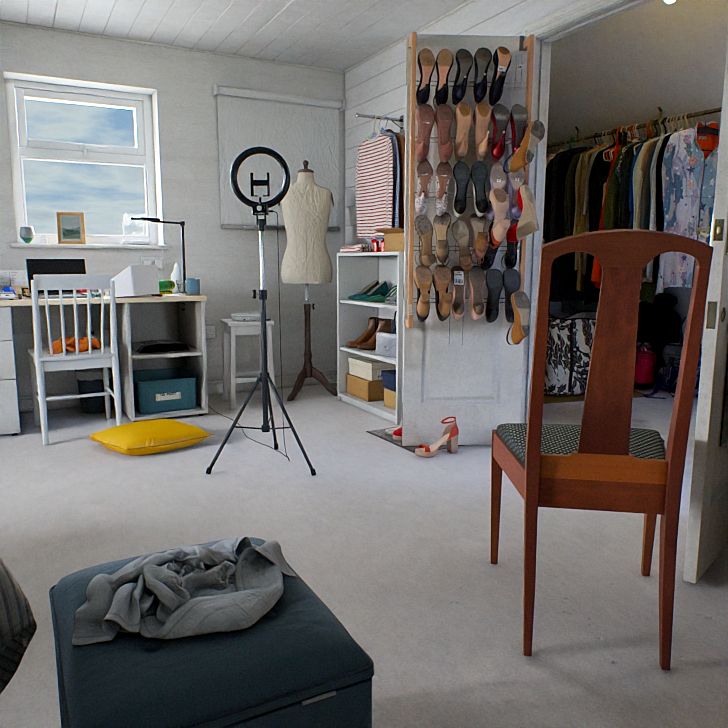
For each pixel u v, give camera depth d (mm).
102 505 2579
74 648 924
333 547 2203
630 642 1656
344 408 4281
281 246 4834
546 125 3252
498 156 3028
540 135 2931
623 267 1396
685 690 1471
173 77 4327
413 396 3333
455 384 3340
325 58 4558
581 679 1509
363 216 4345
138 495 2689
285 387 4988
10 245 3996
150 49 4239
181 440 3303
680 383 1454
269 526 2377
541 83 3188
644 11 3615
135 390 3995
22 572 2024
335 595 1887
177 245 4487
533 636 1682
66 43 4015
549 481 1580
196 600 948
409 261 3119
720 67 3625
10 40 3880
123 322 3871
